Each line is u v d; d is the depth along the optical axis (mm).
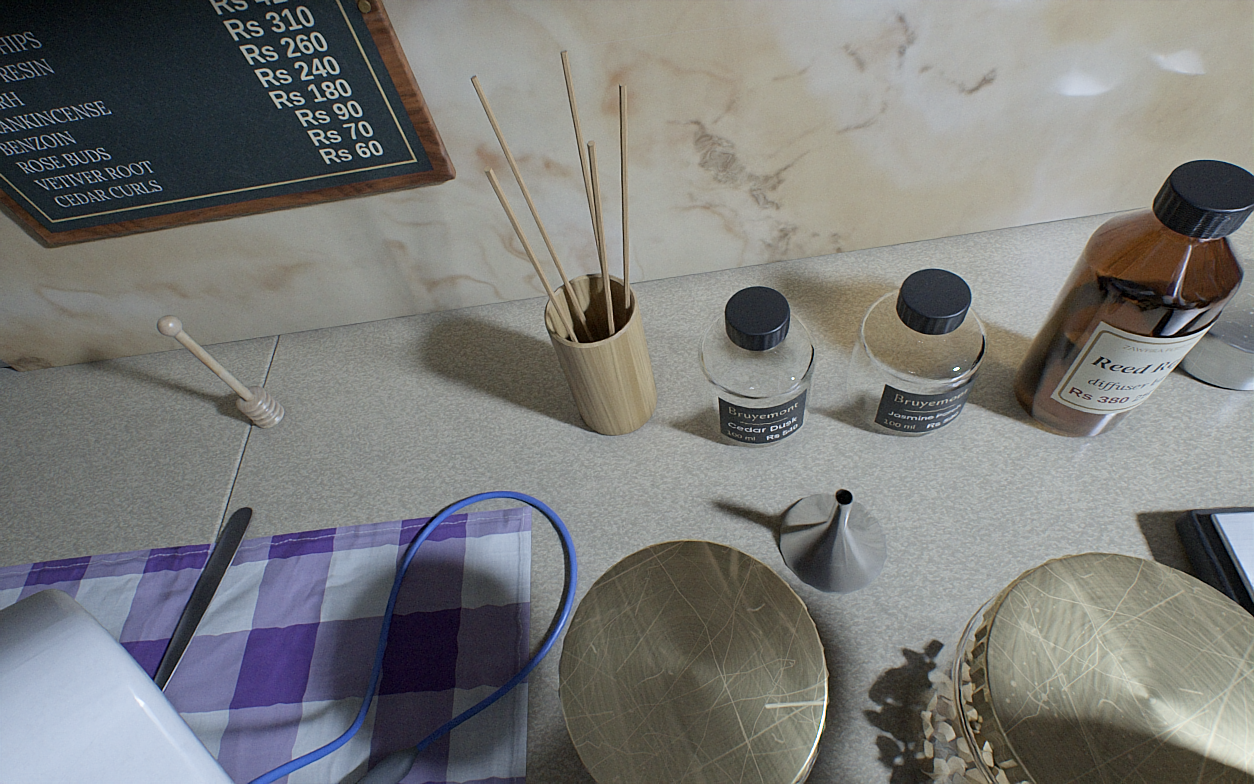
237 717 362
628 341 359
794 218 454
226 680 374
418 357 489
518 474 422
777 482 392
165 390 509
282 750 349
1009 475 374
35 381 536
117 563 428
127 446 483
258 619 392
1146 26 359
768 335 341
